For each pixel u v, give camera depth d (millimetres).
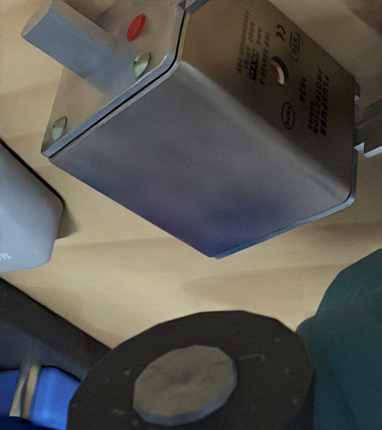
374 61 158
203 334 50
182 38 128
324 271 241
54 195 225
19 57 177
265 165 143
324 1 147
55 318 309
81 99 148
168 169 150
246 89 135
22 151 212
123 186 158
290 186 148
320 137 146
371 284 69
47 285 288
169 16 130
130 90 132
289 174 144
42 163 215
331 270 240
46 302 303
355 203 205
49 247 221
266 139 137
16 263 226
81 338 319
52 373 312
